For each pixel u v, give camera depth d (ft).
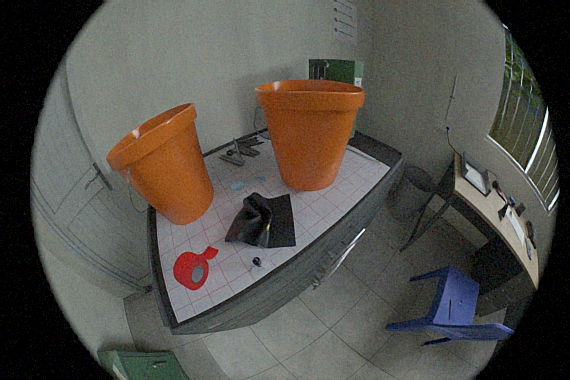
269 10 1.208
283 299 1.732
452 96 1.860
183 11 0.608
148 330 1.372
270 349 1.833
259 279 0.873
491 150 1.422
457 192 1.522
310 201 1.348
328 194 1.400
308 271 1.407
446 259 2.675
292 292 1.764
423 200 3.065
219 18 0.971
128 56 0.530
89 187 0.825
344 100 0.758
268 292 0.967
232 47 1.381
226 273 0.888
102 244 1.179
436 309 1.112
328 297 2.694
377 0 1.526
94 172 0.866
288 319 2.370
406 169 3.596
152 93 1.076
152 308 1.937
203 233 1.116
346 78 1.589
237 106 1.996
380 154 1.894
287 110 0.849
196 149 1.016
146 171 0.655
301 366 1.519
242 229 0.976
